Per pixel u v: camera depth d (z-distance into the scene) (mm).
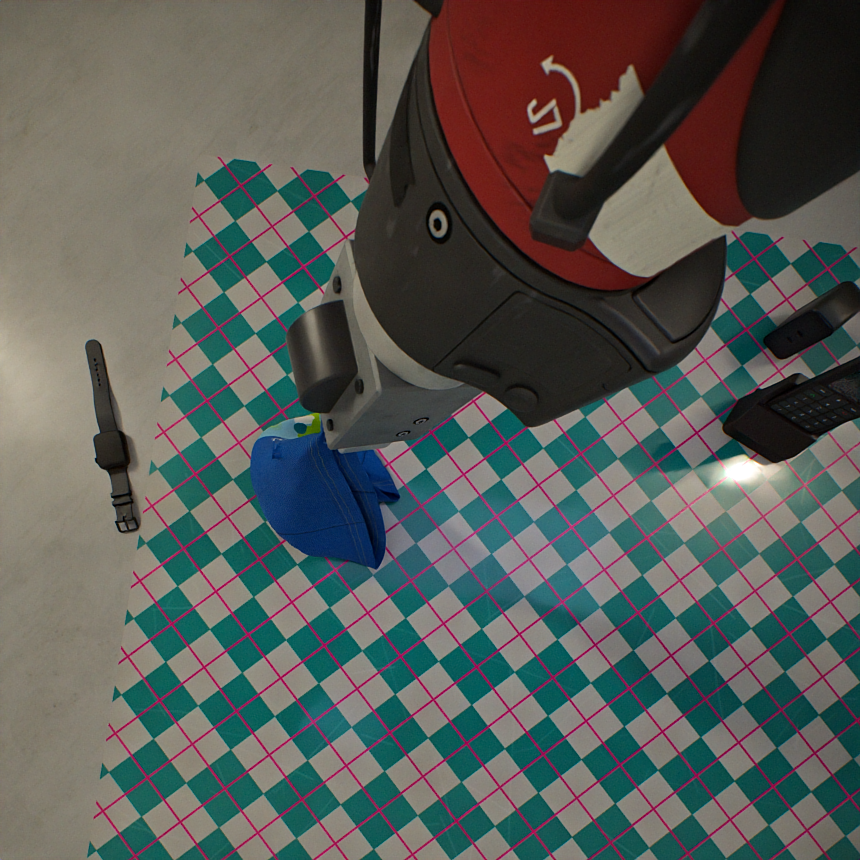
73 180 519
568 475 508
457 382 170
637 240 87
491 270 103
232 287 514
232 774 493
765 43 57
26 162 520
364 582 502
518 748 496
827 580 505
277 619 500
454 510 506
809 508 508
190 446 506
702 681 500
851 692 501
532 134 77
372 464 497
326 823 492
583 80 68
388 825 492
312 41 527
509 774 495
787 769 497
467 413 510
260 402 509
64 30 526
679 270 115
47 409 509
